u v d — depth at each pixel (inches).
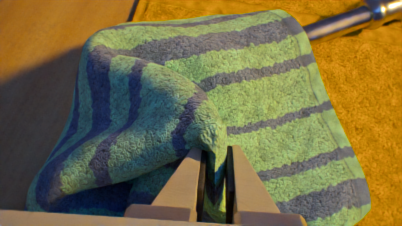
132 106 6.15
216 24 9.22
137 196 6.56
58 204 5.97
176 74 6.14
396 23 10.93
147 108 5.80
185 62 8.13
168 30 8.48
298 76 9.29
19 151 8.90
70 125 7.45
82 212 6.67
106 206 7.27
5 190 8.49
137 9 10.70
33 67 9.90
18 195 8.46
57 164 5.79
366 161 9.05
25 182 8.59
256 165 8.67
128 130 5.66
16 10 10.67
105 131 6.31
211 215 5.45
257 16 9.64
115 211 7.38
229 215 4.22
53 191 5.64
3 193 8.46
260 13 9.79
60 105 9.46
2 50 10.08
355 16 9.86
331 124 9.18
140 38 8.12
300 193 8.31
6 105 9.39
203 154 4.93
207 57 8.17
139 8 10.72
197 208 4.20
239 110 8.66
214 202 4.84
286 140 9.00
